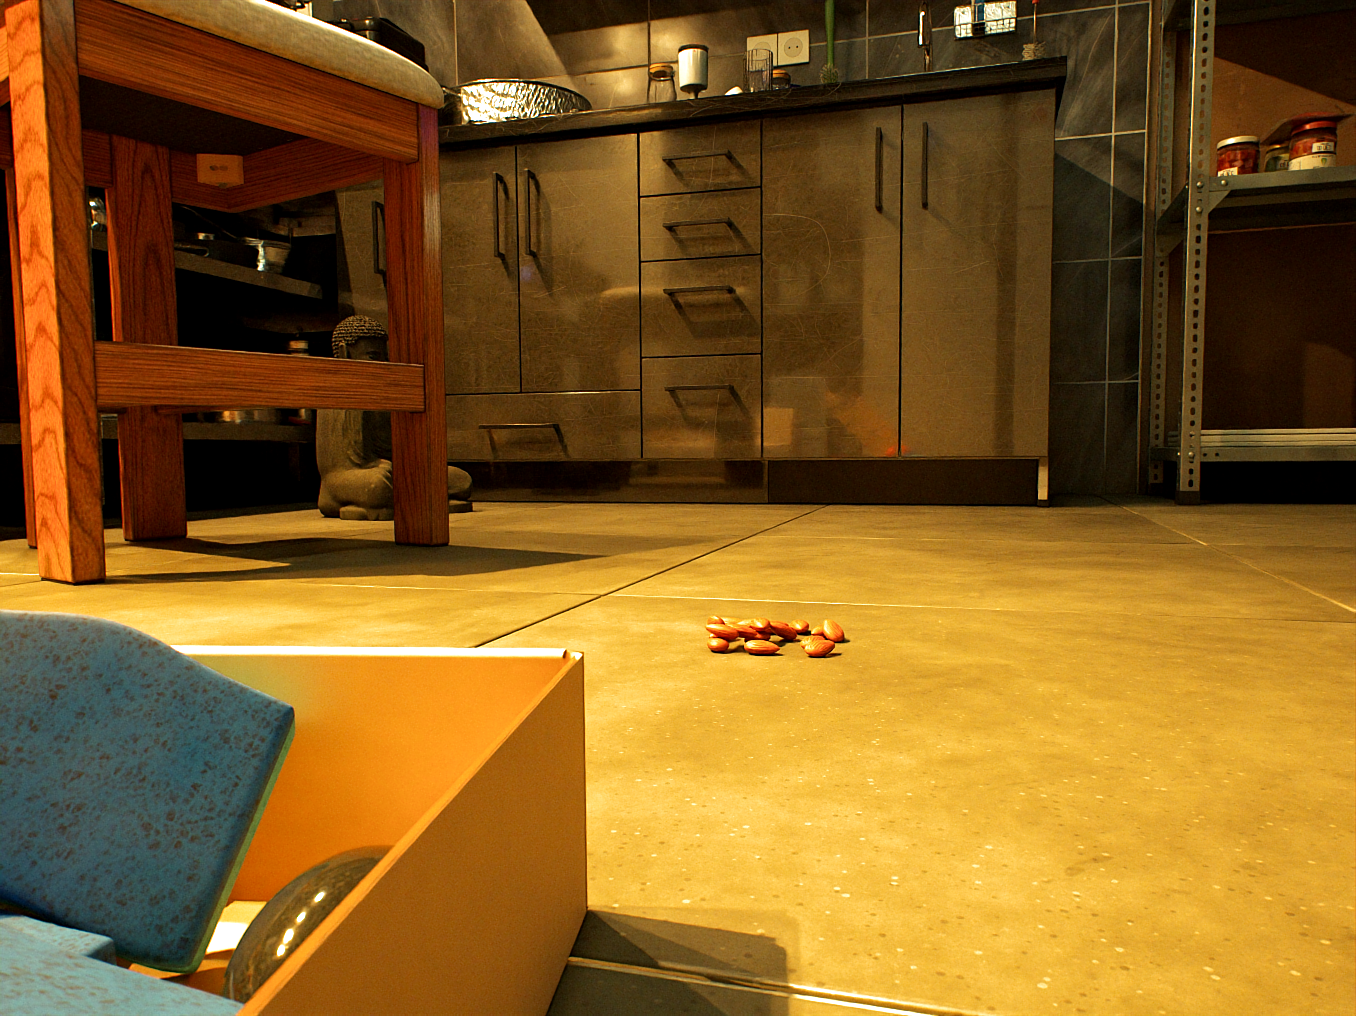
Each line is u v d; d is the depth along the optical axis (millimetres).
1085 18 2498
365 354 1971
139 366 1035
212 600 883
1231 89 2427
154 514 1482
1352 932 271
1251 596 856
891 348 2109
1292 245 2413
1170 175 2457
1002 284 2037
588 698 526
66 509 985
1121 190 2502
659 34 2809
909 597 865
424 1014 150
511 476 2454
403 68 1261
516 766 204
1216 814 356
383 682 281
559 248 2306
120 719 247
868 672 580
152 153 1462
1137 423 2529
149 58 1033
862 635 693
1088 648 643
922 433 2103
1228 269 2455
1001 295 2039
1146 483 2510
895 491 2191
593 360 2302
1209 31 2028
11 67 994
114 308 1448
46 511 1013
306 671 282
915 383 2100
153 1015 150
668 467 2336
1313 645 648
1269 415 2452
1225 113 2434
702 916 281
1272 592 878
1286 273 2421
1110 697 519
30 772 236
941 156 2053
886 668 590
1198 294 2066
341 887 194
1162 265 2496
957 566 1082
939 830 342
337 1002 120
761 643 630
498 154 2333
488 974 184
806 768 409
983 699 517
